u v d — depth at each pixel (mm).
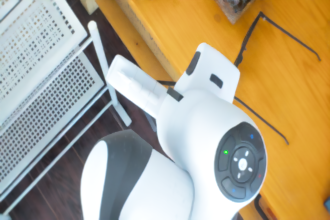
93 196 634
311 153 1093
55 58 1280
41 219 1961
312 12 1132
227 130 628
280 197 1081
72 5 2069
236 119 639
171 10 1130
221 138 625
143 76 794
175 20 1127
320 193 1082
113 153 637
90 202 636
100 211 616
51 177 1981
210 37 1123
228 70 778
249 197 639
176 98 740
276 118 1102
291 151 1093
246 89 1109
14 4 1297
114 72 821
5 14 1294
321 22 1130
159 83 811
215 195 631
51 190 1975
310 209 1078
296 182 1085
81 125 2007
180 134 696
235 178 627
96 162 646
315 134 1098
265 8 1132
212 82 766
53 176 1981
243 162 632
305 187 1084
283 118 1102
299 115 1103
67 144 1997
